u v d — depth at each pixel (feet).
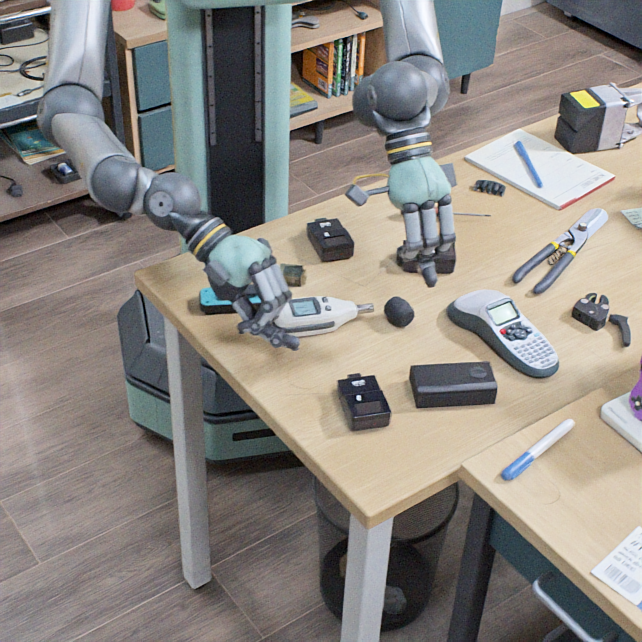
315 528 7.338
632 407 4.464
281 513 7.428
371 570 4.735
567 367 4.974
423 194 4.551
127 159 4.823
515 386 4.866
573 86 12.259
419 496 4.417
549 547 4.031
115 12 9.351
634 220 5.888
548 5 13.889
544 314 5.262
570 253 5.554
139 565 7.062
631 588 3.880
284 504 7.489
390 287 5.386
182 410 5.868
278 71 6.933
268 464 7.767
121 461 7.746
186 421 5.934
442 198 4.593
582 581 3.939
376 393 4.661
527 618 6.845
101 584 6.941
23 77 9.039
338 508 7.477
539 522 4.103
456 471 4.486
